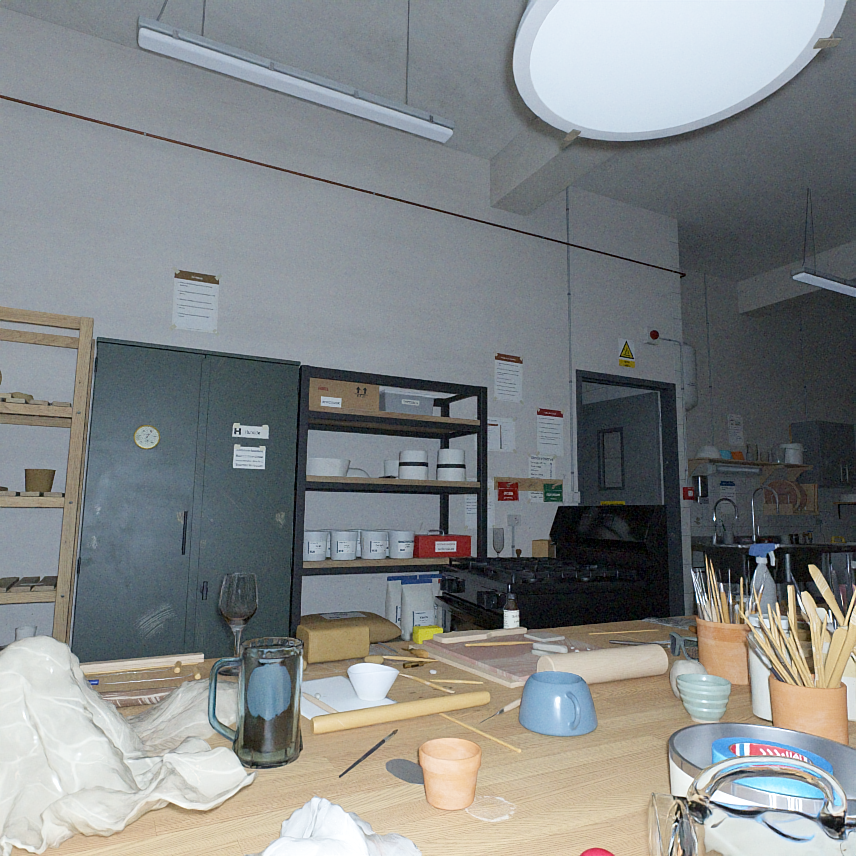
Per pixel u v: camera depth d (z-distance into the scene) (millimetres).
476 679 1295
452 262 3796
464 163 3921
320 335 3355
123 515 2381
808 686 897
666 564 2327
